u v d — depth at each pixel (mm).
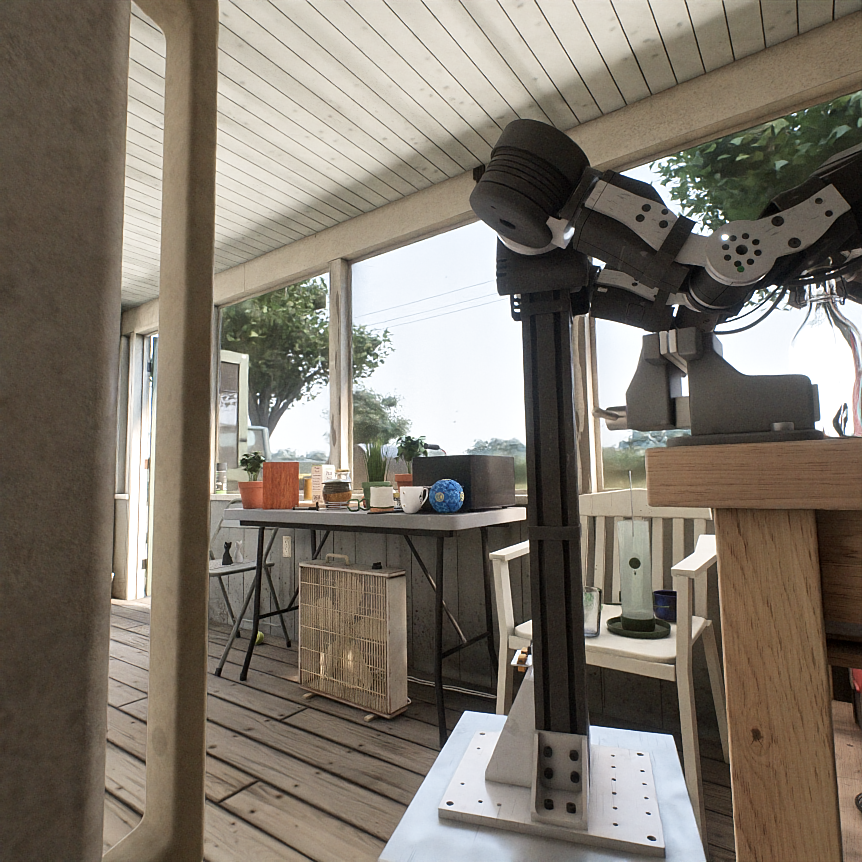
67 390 201
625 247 521
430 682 2260
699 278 520
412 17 1623
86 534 203
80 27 213
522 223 558
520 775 653
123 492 4263
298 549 2923
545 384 680
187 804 242
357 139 2198
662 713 1816
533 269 649
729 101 1821
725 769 1561
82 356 205
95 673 203
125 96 229
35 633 187
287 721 1926
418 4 1578
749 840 424
